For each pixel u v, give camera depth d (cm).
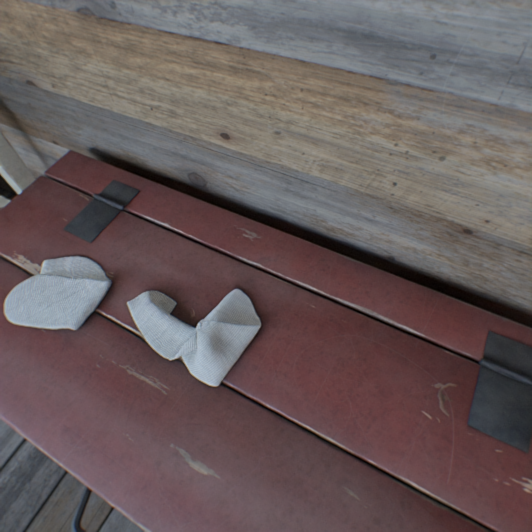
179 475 41.8
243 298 53.6
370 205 53.1
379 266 61.7
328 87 42.3
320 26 37.1
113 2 47.2
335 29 36.6
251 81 46.8
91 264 59.0
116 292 56.1
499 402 44.1
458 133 38.8
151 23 46.7
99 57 57.0
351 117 43.6
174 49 48.9
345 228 59.1
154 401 46.6
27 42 63.0
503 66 32.0
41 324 53.2
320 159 50.5
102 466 42.7
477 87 34.1
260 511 39.4
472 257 50.8
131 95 59.8
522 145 36.6
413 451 41.9
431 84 35.9
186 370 48.7
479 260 50.6
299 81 43.5
